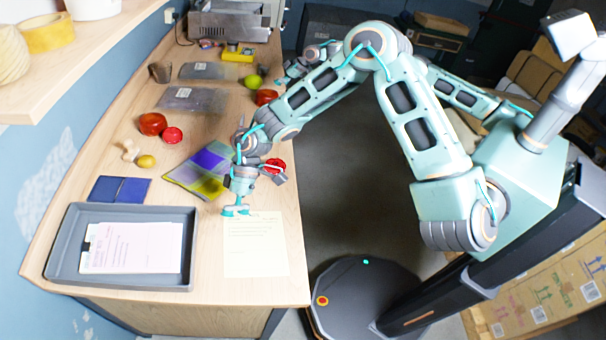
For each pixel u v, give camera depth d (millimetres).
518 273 596
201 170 895
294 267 715
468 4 3401
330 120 2724
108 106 953
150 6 625
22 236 521
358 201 2042
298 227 807
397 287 1328
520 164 489
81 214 715
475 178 436
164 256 663
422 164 455
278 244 756
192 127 1057
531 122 511
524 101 1793
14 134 495
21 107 289
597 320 1439
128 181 816
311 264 1638
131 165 880
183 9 1767
